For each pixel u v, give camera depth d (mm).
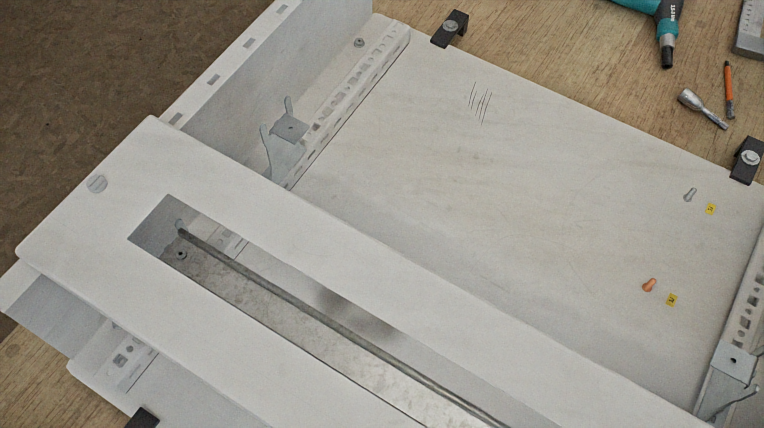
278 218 475
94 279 451
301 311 494
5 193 1710
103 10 2041
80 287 448
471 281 632
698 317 613
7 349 620
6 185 1722
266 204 480
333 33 738
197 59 1940
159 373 587
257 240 466
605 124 725
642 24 830
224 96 604
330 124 691
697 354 596
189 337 430
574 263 641
